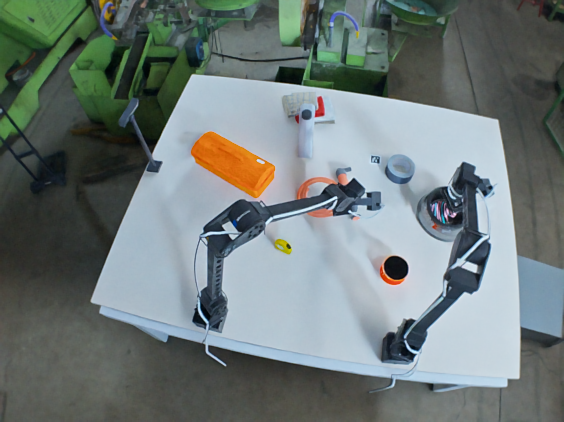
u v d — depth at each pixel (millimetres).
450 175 1591
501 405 1780
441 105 2945
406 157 1581
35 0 2685
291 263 1401
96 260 2297
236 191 1567
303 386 1909
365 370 1198
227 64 3227
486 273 1355
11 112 2712
